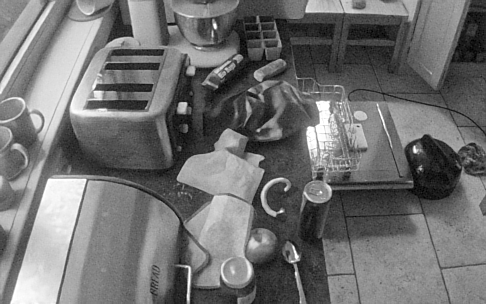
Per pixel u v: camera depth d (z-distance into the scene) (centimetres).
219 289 88.8
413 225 205.1
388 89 275.3
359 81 280.6
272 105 120.4
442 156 206.7
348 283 185.4
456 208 211.2
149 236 83.3
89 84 104.8
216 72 129.8
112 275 73.5
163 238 86.5
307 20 257.7
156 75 106.6
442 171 206.6
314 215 87.8
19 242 78.9
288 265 92.5
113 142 102.5
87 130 100.2
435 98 269.8
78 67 115.9
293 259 93.1
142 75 106.7
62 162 100.0
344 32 263.0
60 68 115.8
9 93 101.6
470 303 175.9
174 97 103.4
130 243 79.3
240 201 92.5
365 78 282.9
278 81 125.4
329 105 236.4
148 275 78.4
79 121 98.6
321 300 86.9
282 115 116.3
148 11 129.8
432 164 208.6
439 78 249.4
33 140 95.6
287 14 158.8
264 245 88.1
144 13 130.3
